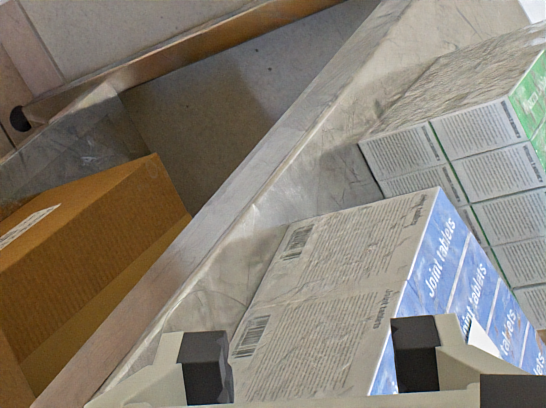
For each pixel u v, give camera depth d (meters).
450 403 0.164
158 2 1.434
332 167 0.588
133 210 1.083
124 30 1.488
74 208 1.056
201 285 0.472
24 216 1.158
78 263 1.001
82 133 1.354
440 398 0.167
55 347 0.944
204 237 0.510
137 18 1.466
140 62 1.389
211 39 1.311
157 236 1.096
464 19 0.802
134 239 1.069
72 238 1.006
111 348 0.442
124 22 1.481
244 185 0.554
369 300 0.434
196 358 0.210
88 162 1.344
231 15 1.290
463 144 0.577
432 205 0.471
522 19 0.896
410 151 0.598
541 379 0.167
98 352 0.445
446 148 0.584
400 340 0.206
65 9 1.531
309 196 0.561
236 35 1.289
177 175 1.549
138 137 1.433
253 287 0.499
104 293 1.012
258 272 0.506
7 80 1.602
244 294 0.492
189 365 0.209
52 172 1.291
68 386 0.428
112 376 0.417
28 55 1.598
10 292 0.929
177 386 0.207
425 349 0.202
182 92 1.478
